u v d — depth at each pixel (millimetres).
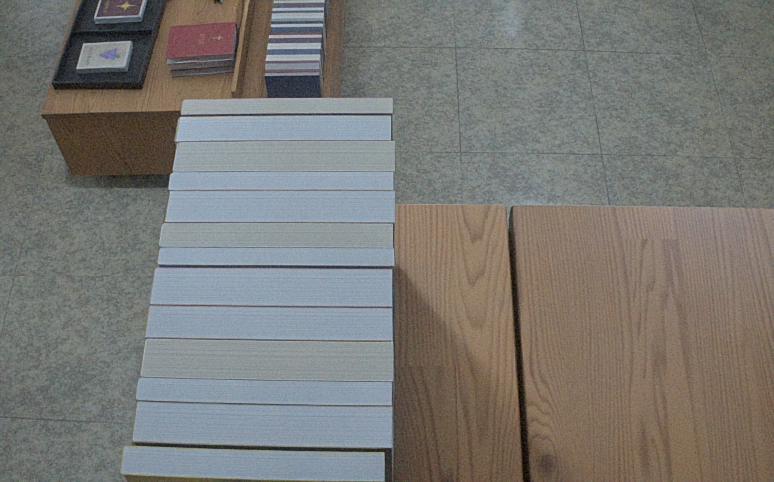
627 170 2739
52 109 2376
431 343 654
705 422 621
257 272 468
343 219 486
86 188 2699
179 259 472
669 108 2874
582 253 694
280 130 518
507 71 2947
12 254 2574
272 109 526
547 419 624
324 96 2392
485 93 2896
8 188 2700
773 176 2735
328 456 417
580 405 629
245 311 457
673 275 684
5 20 3100
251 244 477
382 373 439
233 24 2428
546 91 2903
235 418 426
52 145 2788
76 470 2233
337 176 501
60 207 2662
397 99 2880
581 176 2726
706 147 2791
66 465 2239
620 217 712
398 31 3041
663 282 681
